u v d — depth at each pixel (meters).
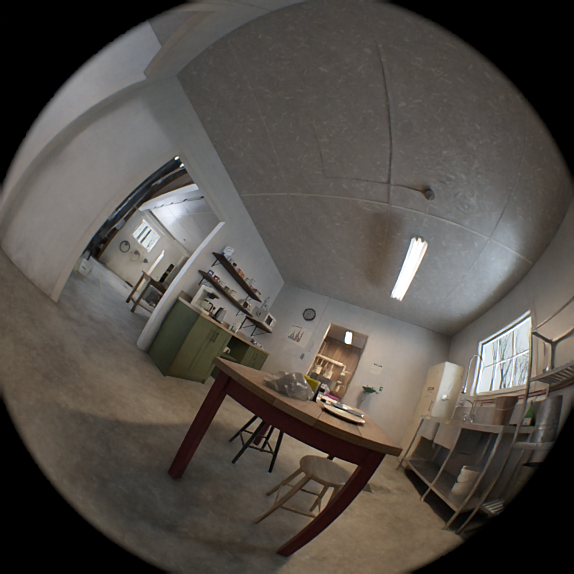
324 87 0.754
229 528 0.236
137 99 0.565
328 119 1.028
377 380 2.799
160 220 5.832
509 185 0.449
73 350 0.574
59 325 0.555
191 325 1.785
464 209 0.990
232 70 0.701
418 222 1.457
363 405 2.638
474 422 0.912
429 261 1.754
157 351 1.736
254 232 3.029
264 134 1.390
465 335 2.097
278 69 0.671
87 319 1.063
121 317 2.033
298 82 0.768
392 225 1.690
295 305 4.096
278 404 0.516
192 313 1.871
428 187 1.093
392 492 0.731
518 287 0.887
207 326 1.975
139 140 0.921
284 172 1.772
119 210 3.162
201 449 0.801
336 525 0.362
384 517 0.380
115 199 1.016
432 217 1.304
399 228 1.666
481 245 1.091
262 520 0.355
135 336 1.898
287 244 3.036
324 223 2.216
